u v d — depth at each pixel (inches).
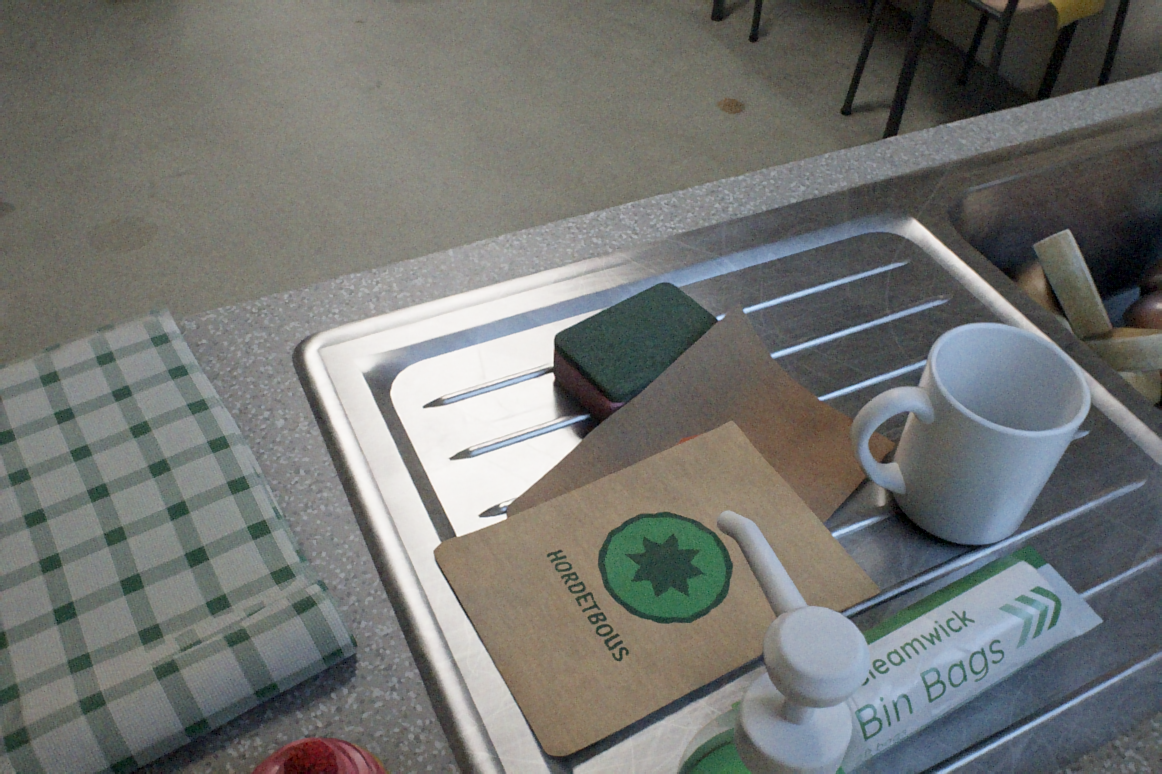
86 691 18.21
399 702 19.04
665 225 29.72
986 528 21.56
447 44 111.54
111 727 17.64
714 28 116.58
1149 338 31.09
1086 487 23.54
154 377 24.25
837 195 30.86
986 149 33.37
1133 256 38.21
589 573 21.19
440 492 22.77
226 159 94.58
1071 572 21.84
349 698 19.06
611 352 24.17
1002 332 21.63
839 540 22.24
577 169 95.36
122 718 17.75
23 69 105.26
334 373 24.88
